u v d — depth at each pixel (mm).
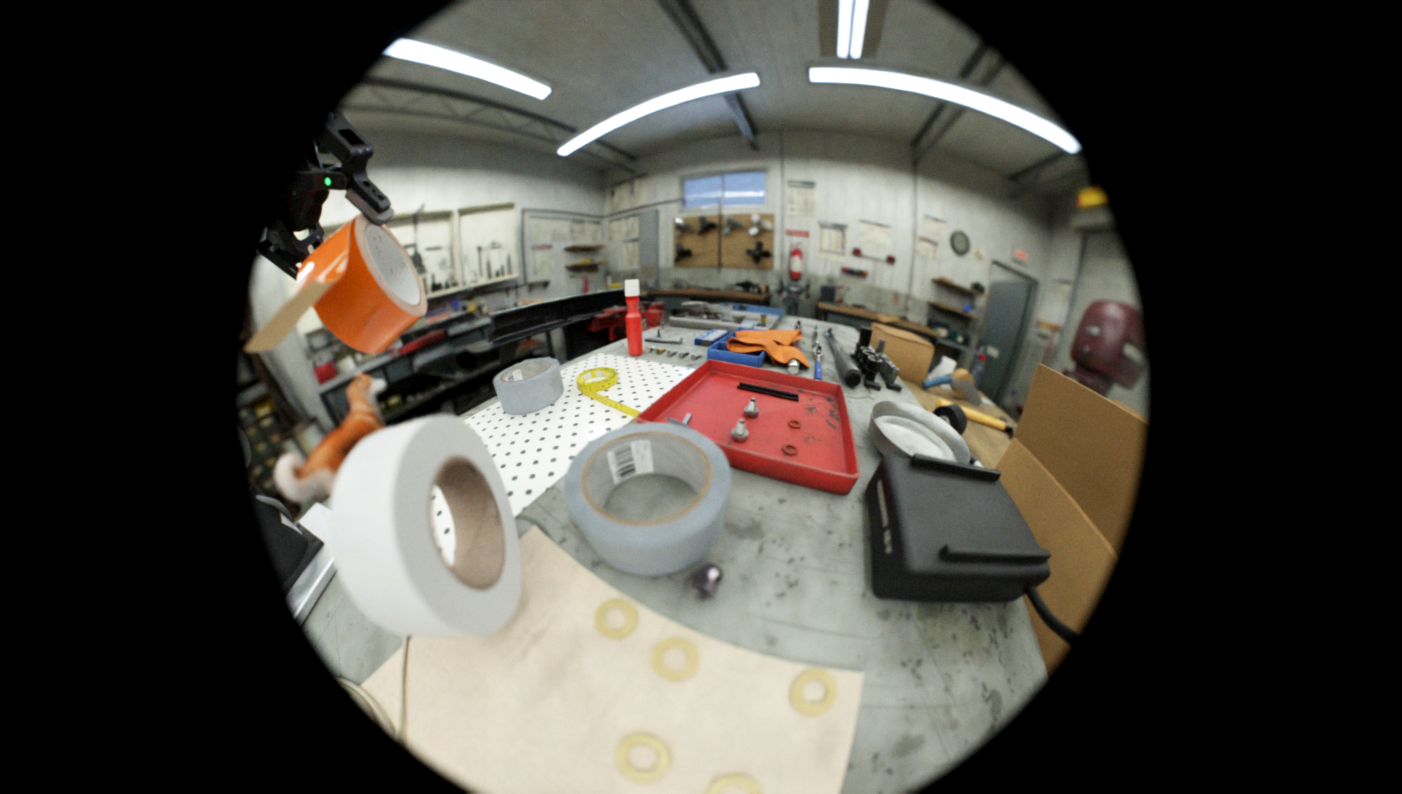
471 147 1107
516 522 140
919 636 54
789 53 601
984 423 380
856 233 2084
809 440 240
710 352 437
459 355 2003
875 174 1596
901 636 60
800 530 148
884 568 90
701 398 324
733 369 386
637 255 3501
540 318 619
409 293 106
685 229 2938
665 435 184
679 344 568
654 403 268
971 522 76
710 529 121
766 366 445
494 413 278
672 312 3593
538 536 133
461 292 1829
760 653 75
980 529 68
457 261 1541
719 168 2386
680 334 659
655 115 1621
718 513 123
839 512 157
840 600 94
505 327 527
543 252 2699
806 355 518
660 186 2820
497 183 1645
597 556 129
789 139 1820
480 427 245
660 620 94
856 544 128
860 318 2062
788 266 2673
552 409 295
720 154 2273
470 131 927
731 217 2629
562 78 777
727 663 71
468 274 1767
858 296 2411
